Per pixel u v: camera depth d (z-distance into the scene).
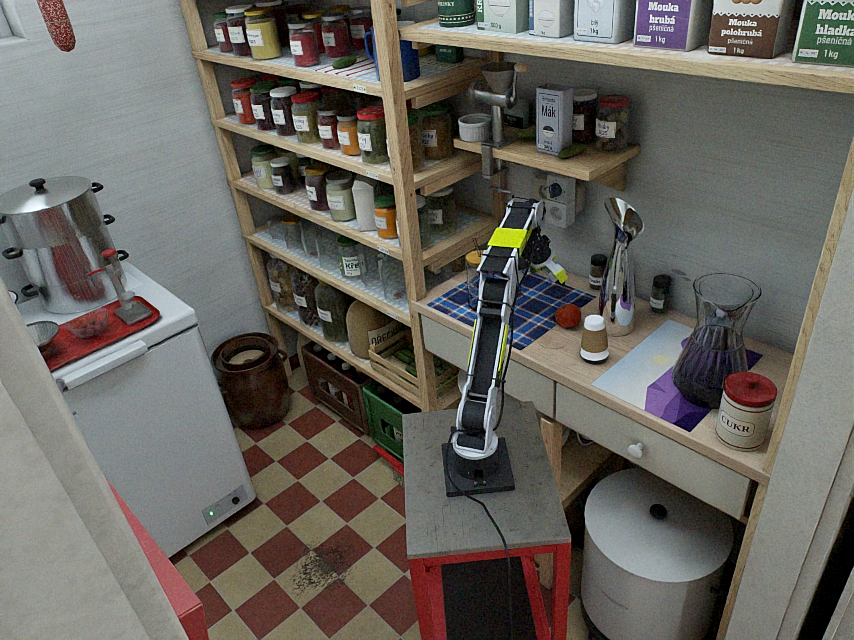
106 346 1.812
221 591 2.121
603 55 1.149
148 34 2.137
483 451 1.337
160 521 2.131
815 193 1.330
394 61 1.499
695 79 1.403
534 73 1.694
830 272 0.905
